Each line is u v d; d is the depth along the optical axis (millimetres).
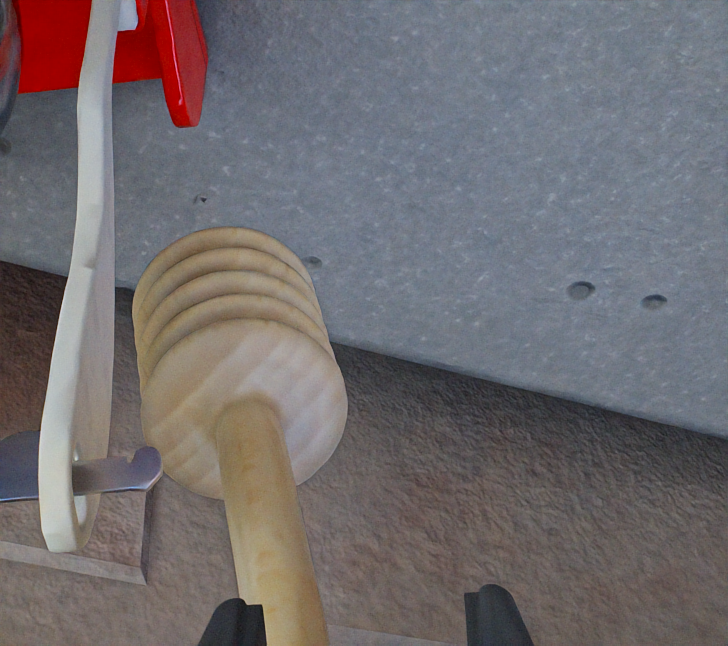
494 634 104
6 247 247
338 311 260
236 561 141
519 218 246
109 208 151
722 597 299
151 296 175
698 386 277
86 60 156
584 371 273
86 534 129
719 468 321
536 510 295
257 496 146
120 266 250
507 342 267
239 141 232
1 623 243
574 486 302
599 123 232
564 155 236
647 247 251
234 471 150
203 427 162
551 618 280
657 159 238
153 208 241
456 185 240
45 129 229
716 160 238
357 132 232
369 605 267
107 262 148
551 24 219
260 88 225
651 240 250
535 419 309
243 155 234
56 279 286
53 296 283
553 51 222
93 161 150
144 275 180
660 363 272
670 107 230
